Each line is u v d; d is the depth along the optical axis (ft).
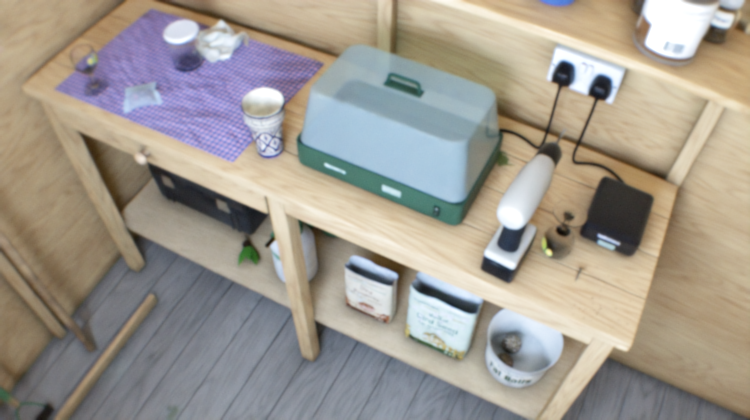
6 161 4.898
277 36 5.152
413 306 5.355
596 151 4.613
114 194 6.481
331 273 6.177
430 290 5.485
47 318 6.031
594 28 3.134
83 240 6.286
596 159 4.429
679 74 2.974
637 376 6.582
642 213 3.931
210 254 6.214
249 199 4.412
